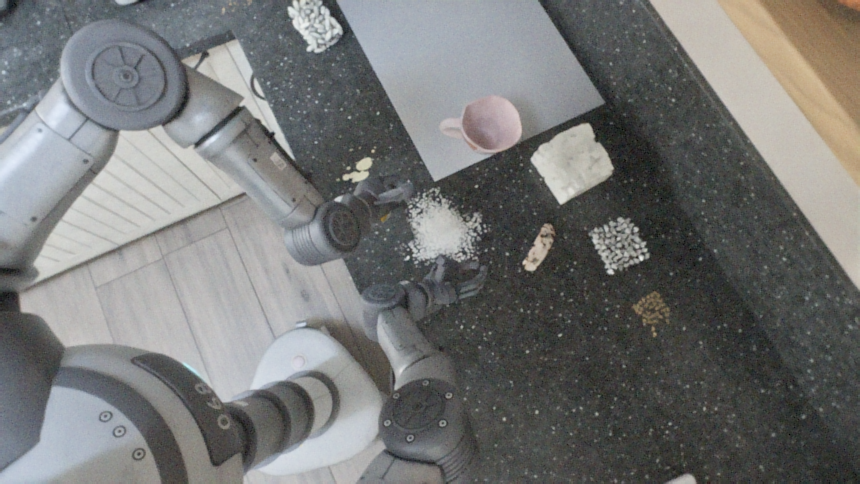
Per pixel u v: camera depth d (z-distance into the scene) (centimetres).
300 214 47.7
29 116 37.4
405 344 56.5
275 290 172.9
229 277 173.4
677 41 76.4
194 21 96.1
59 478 31.4
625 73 88.6
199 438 36.9
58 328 166.0
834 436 80.6
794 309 76.7
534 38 98.6
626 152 93.0
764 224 74.9
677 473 78.2
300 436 101.9
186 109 40.9
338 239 48.9
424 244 86.3
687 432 79.9
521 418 79.3
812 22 37.9
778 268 76.1
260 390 88.5
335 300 173.0
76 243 145.4
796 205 69.9
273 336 168.7
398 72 95.0
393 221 87.1
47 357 36.4
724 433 80.2
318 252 49.3
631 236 87.7
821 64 36.9
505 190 89.8
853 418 75.4
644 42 81.2
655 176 92.0
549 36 98.9
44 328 38.7
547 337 83.0
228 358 166.0
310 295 173.0
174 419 36.4
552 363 81.8
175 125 40.8
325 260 50.6
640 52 83.0
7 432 31.8
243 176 44.9
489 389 80.2
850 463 79.9
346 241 49.7
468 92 94.6
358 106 92.9
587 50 95.6
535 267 83.9
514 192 89.7
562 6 96.8
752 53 66.3
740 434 80.3
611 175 91.6
